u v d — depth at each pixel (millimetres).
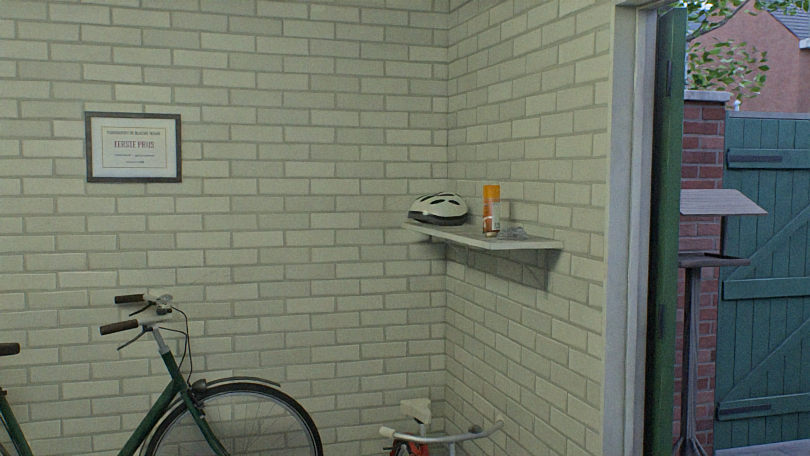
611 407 2162
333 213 3232
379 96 3255
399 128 3295
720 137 3815
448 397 3414
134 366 3030
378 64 3242
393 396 3383
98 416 3006
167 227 3028
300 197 3181
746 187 3910
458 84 3225
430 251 3381
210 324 3108
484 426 3013
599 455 2181
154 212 3008
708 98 3736
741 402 3984
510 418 2777
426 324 3406
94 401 2994
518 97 2663
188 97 3012
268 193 3140
